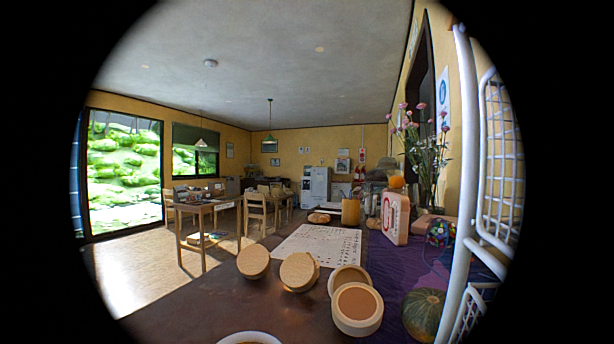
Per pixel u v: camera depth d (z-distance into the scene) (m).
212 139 5.236
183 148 4.400
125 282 1.816
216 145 5.380
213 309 0.271
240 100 3.723
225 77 2.725
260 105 4.033
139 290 1.728
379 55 2.095
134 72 2.332
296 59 2.266
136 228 3.453
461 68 0.122
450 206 0.786
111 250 2.524
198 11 1.418
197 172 4.850
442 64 0.854
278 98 3.618
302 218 0.823
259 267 0.354
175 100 3.590
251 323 0.248
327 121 5.321
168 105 3.863
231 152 5.955
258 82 2.922
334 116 4.804
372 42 1.865
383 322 0.247
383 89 3.056
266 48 2.036
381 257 0.455
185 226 3.972
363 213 0.934
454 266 0.131
